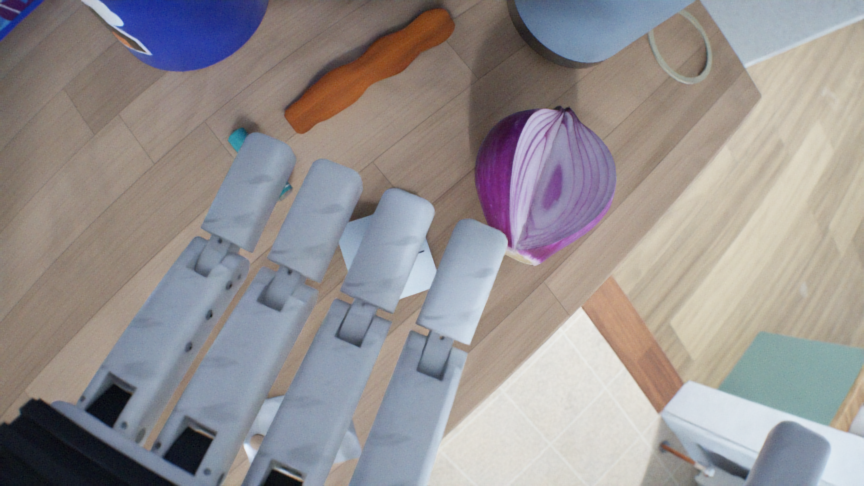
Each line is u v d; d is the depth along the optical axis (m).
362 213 0.237
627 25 0.195
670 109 0.280
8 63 0.192
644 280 1.258
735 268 1.343
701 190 1.310
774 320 1.391
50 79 0.199
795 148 1.428
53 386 0.199
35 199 0.198
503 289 0.253
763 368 1.233
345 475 0.234
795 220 1.421
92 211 0.206
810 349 1.132
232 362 0.090
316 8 0.232
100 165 0.207
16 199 0.195
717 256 1.324
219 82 0.221
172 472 0.066
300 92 0.230
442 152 0.246
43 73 0.198
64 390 0.201
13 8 0.181
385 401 0.095
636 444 1.257
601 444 1.229
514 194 0.200
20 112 0.195
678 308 1.287
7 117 0.193
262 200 0.108
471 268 0.108
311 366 0.094
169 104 0.215
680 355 1.290
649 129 0.276
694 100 0.286
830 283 1.477
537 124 0.204
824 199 1.469
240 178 0.107
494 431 1.158
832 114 1.500
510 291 0.254
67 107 0.202
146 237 0.213
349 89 0.229
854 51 1.573
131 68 0.210
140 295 0.212
